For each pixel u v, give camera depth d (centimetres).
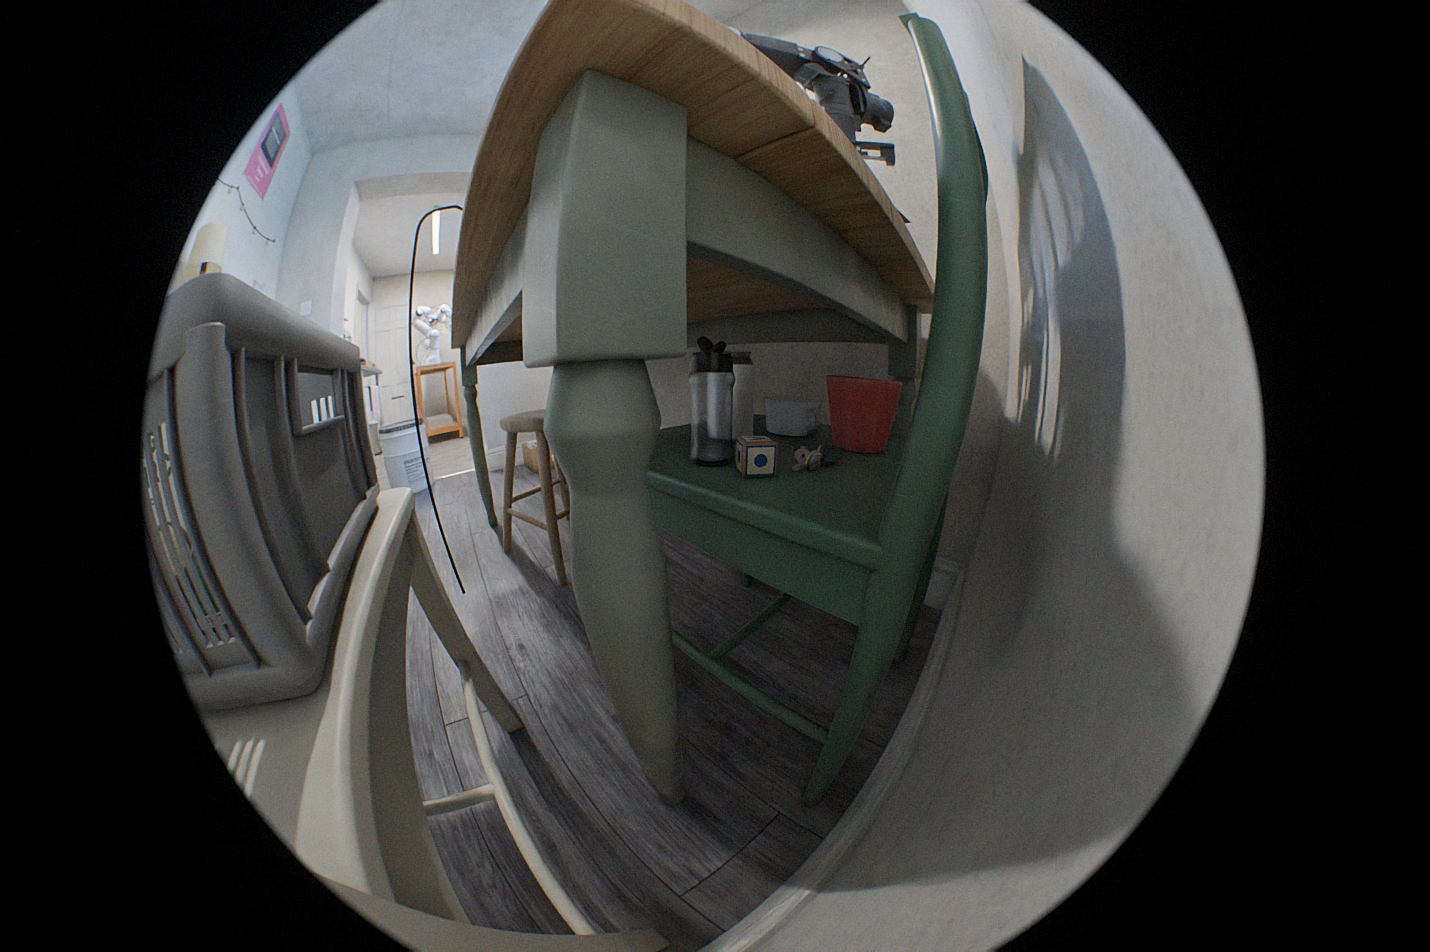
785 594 49.2
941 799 9.0
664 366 128.6
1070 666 5.5
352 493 15.2
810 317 68.6
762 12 36.5
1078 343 10.6
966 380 12.6
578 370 12.4
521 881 11.8
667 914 11.6
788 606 74.3
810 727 26.1
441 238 225.3
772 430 50.2
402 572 20.4
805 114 10.1
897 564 16.9
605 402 12.6
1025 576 16.7
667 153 10.4
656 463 35.0
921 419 14.8
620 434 13.0
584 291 10.2
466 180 118.9
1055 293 13.8
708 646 62.7
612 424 12.8
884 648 18.3
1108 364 6.7
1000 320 44.2
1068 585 8.8
